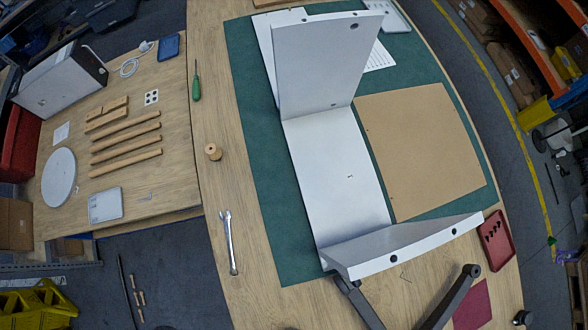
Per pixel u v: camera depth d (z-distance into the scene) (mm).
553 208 1364
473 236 565
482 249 552
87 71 859
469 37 1885
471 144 637
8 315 663
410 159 626
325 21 341
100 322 1199
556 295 1135
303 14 772
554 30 1324
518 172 1471
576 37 1069
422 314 512
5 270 564
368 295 536
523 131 1578
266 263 565
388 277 547
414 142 641
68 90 892
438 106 675
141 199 844
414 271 548
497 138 1558
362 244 394
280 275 553
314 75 482
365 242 408
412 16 1934
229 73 722
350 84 550
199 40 772
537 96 1560
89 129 918
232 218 597
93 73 893
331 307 530
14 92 673
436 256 556
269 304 535
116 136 897
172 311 1258
